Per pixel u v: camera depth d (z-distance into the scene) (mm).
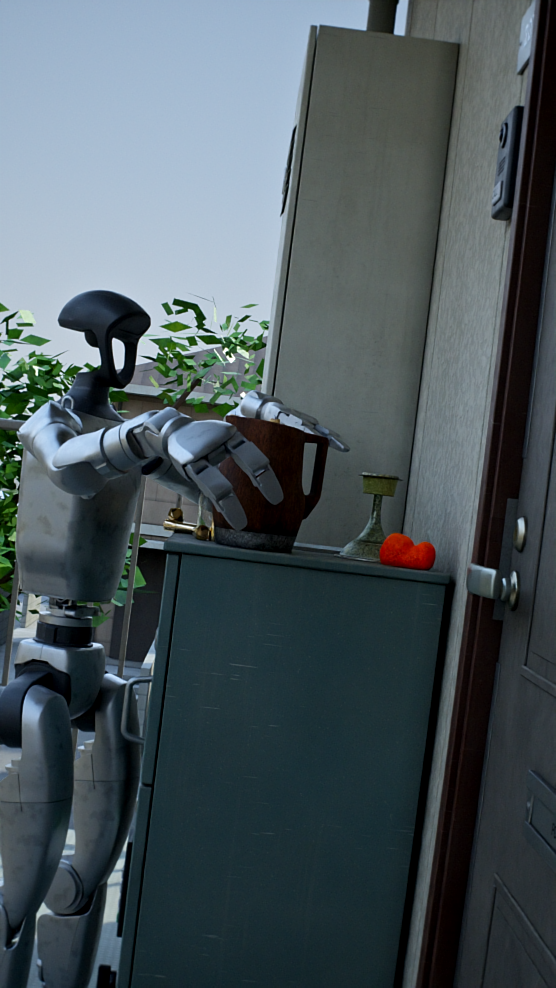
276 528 2021
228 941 1989
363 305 2645
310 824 1990
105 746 2362
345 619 1989
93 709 2372
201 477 1772
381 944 1995
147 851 1985
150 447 1894
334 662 1989
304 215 2641
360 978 1995
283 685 1987
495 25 2224
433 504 2302
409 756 1993
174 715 1984
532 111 1772
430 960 1780
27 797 2149
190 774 1985
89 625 2304
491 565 1760
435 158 2646
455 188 2483
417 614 1991
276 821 1989
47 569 2241
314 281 2642
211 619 1984
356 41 2640
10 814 2163
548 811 1403
